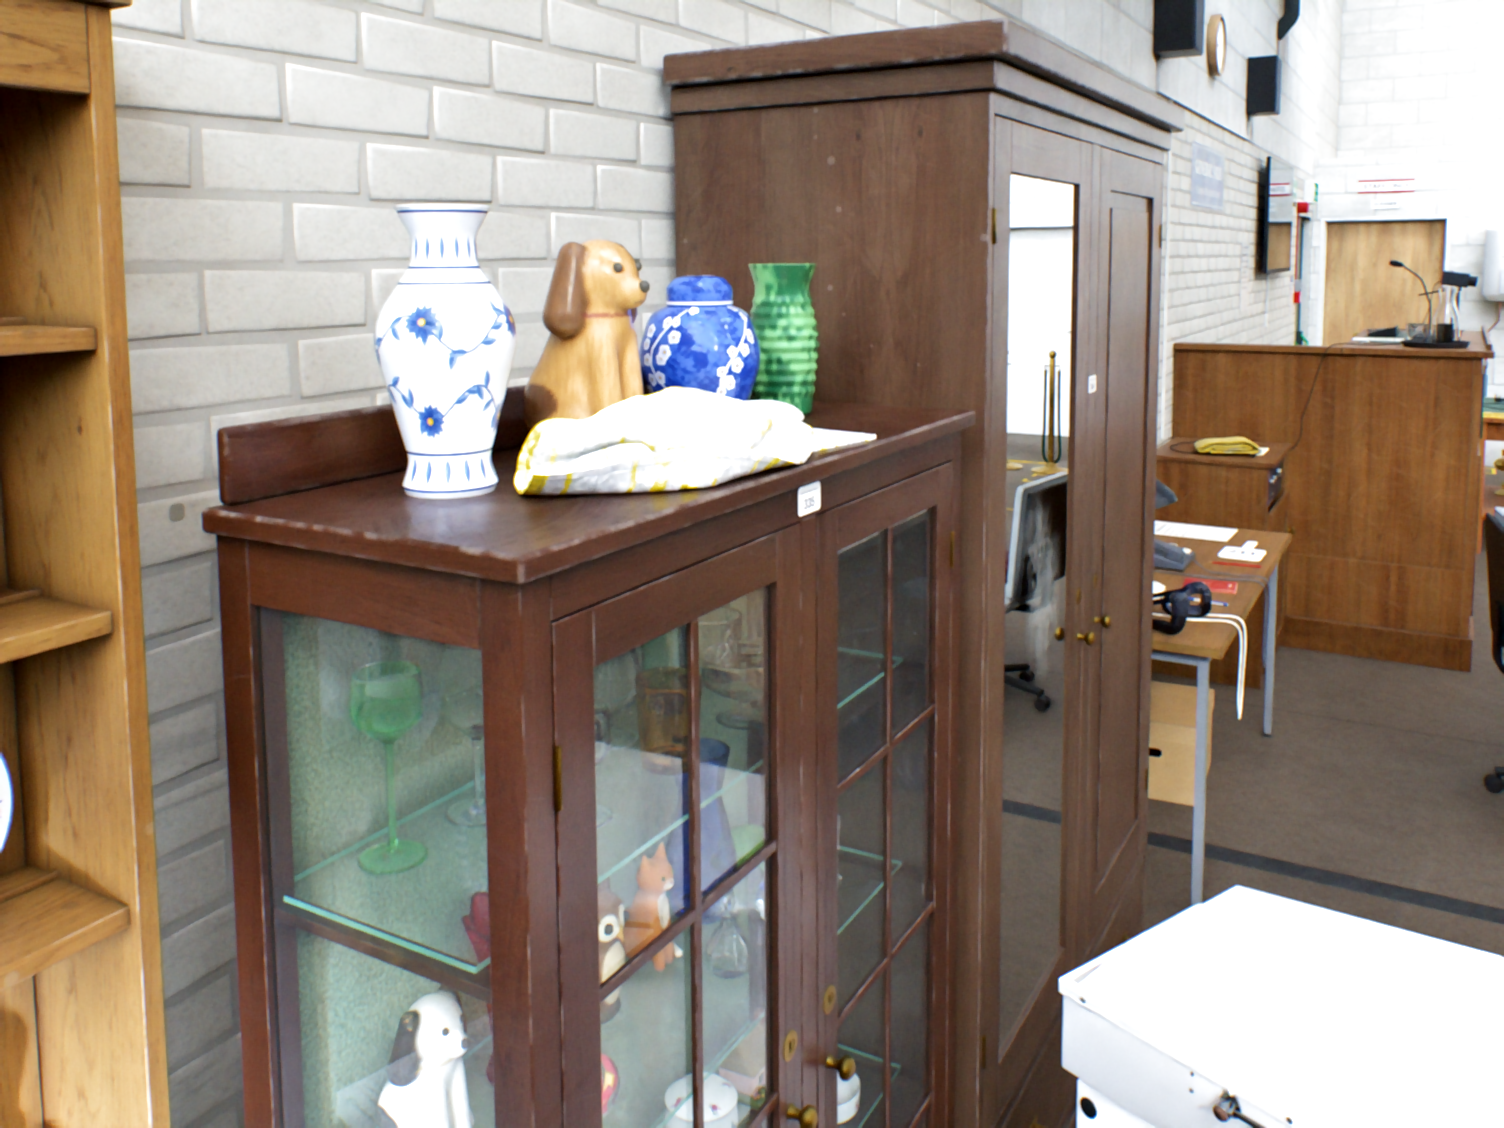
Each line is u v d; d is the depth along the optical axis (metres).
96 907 1.013
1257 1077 1.411
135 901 1.011
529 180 1.690
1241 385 5.472
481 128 1.602
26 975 0.942
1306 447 5.360
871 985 1.491
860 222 1.807
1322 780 4.068
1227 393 5.505
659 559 1.047
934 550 1.623
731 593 1.155
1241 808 3.865
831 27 2.476
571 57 1.762
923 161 1.750
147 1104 1.028
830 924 1.377
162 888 1.245
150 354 1.209
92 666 1.013
